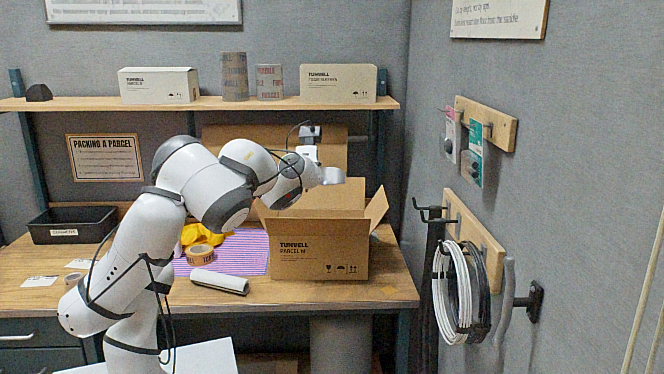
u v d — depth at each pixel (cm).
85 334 87.6
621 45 60.4
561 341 76.1
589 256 68.0
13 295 154.8
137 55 191.6
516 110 92.0
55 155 204.1
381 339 244.6
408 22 191.8
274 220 149.7
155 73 171.4
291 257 162.1
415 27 181.9
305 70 173.0
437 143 151.4
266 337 241.0
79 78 193.7
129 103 174.2
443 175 144.8
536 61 83.5
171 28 188.6
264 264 175.7
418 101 178.2
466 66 121.7
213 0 184.5
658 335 48.8
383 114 199.7
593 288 67.2
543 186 81.5
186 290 158.0
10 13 184.2
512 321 95.1
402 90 201.1
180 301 151.5
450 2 135.2
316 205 183.4
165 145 84.9
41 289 158.5
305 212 183.9
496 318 103.5
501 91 99.2
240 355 236.3
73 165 205.5
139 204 79.9
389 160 211.5
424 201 170.5
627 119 59.4
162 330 229.9
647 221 56.1
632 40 58.3
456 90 130.5
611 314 63.1
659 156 54.0
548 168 79.7
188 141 86.0
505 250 98.2
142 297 96.0
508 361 97.3
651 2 54.9
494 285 100.2
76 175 207.1
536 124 83.8
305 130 138.6
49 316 152.2
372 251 186.6
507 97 96.2
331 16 189.7
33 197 210.2
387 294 155.6
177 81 172.9
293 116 202.9
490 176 106.0
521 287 90.7
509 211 95.9
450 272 119.1
